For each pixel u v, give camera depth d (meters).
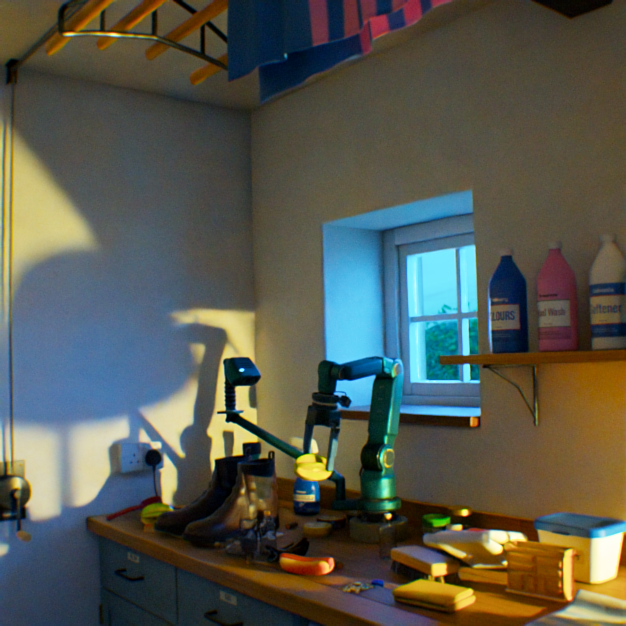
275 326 2.656
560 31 1.780
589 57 1.720
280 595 1.549
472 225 2.323
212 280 2.661
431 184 2.104
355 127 2.350
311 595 1.506
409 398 2.518
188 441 2.569
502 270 1.745
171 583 1.972
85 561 2.327
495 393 1.924
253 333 2.750
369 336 2.568
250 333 2.743
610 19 1.676
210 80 2.461
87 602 2.321
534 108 1.840
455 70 2.038
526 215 1.858
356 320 2.538
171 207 2.580
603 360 1.445
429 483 2.091
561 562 1.407
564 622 1.266
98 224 2.420
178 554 1.879
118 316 2.444
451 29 2.049
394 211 2.288
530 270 1.848
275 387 2.651
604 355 1.444
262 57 1.072
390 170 2.229
